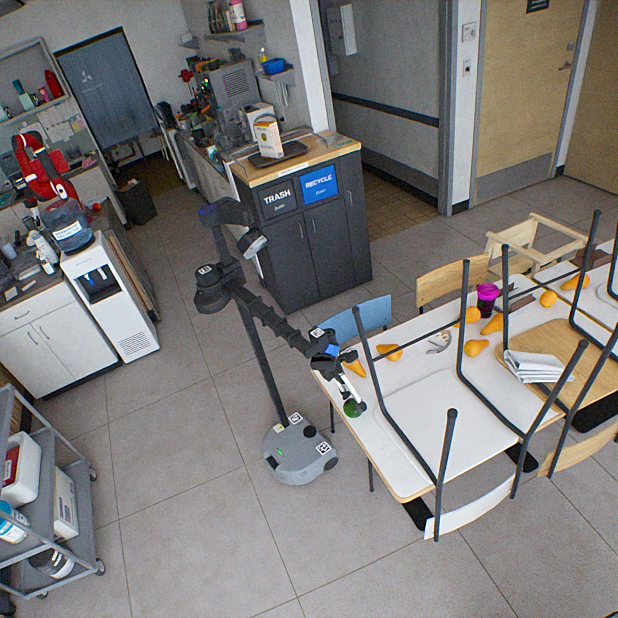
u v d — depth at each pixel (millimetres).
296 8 2155
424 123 3261
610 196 3211
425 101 3132
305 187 2480
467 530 1806
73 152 4910
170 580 2003
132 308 2920
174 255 4298
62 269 2634
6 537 1695
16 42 4024
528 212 3320
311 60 2377
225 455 2432
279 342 2962
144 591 1993
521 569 1632
